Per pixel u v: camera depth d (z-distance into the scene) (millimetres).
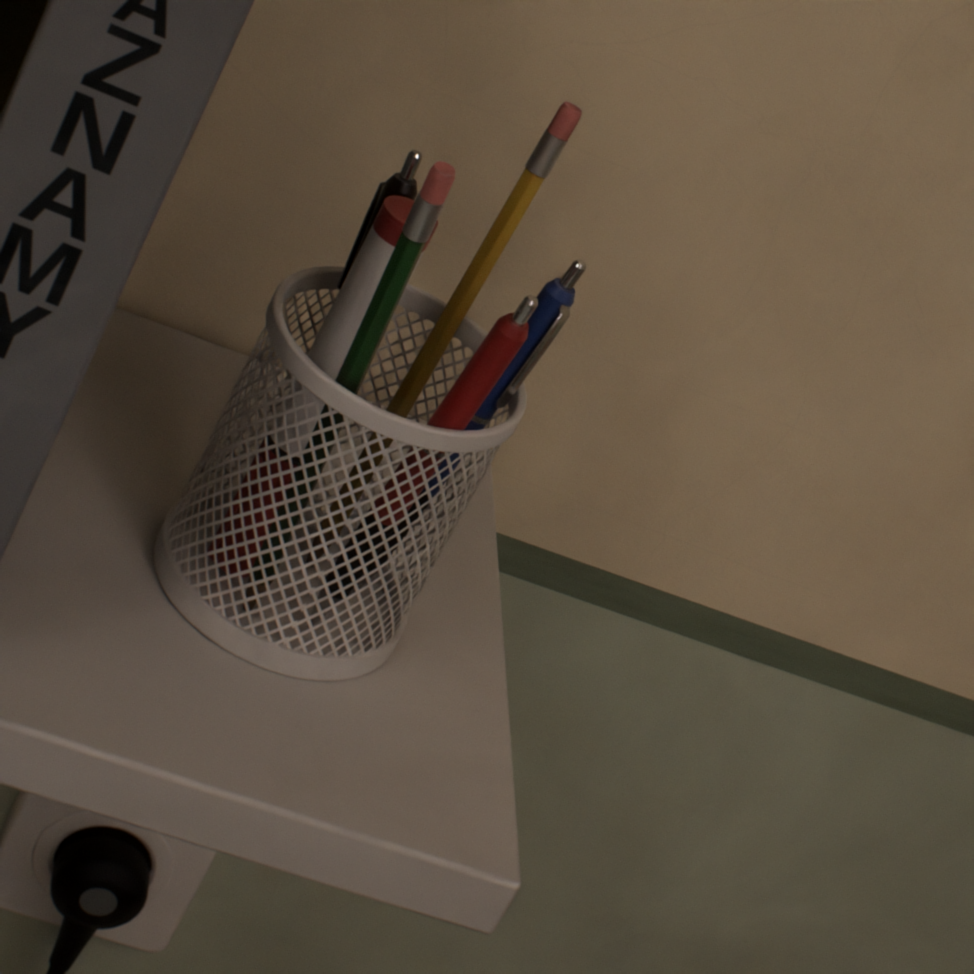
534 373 933
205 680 750
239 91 868
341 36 860
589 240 907
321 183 888
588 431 947
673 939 1079
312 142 880
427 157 886
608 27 866
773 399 946
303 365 730
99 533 786
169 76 624
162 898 1035
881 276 923
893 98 887
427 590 842
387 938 1067
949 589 996
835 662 1009
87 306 654
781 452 958
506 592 981
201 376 888
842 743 1031
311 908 1056
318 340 758
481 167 889
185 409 866
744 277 919
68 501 792
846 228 912
